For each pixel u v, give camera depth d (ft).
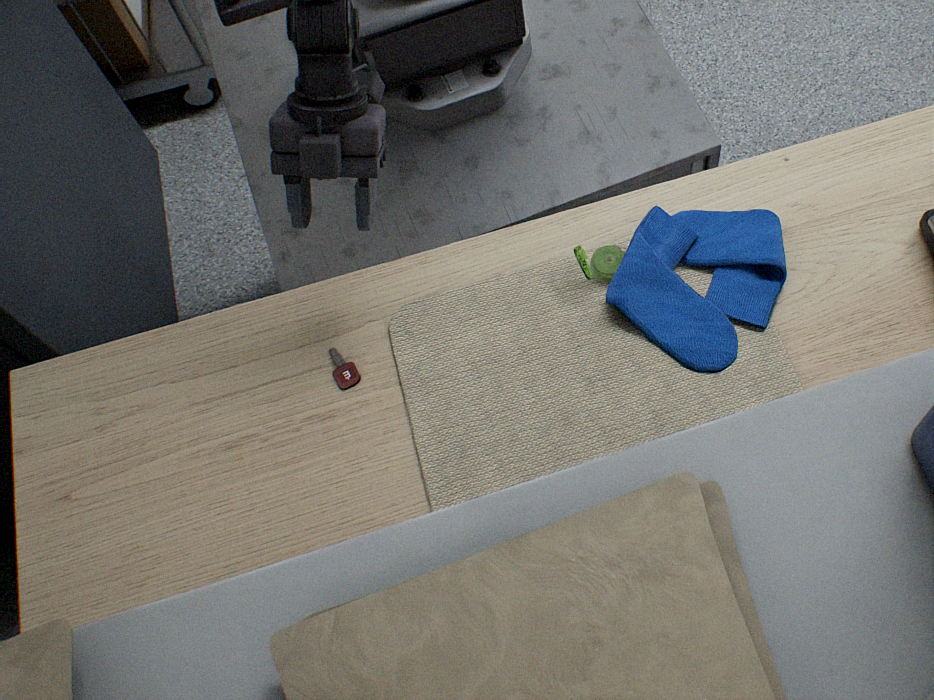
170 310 6.224
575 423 3.246
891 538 1.315
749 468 1.361
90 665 1.237
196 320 3.439
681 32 7.858
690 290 3.437
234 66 4.293
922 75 7.650
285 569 1.295
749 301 3.428
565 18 4.420
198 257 6.885
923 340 3.401
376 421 3.263
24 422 3.259
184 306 6.702
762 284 3.461
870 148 3.785
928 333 3.414
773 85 7.603
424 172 4.026
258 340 3.403
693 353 3.331
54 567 3.033
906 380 1.422
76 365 3.358
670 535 1.259
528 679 1.168
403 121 4.126
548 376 3.325
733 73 7.659
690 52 7.760
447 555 1.304
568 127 4.133
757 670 1.183
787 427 1.389
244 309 3.460
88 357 3.372
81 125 5.544
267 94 4.219
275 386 3.322
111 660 1.240
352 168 2.956
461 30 3.880
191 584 3.011
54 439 3.231
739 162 3.755
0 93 4.559
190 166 7.251
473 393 3.296
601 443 3.213
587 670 1.172
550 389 3.303
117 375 3.340
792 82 7.617
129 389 3.316
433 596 1.226
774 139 7.360
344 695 1.166
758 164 3.750
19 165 4.549
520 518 1.328
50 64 5.320
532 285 3.490
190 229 6.993
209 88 7.332
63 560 3.044
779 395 3.292
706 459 1.367
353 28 2.833
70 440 3.230
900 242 3.587
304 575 1.292
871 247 3.577
